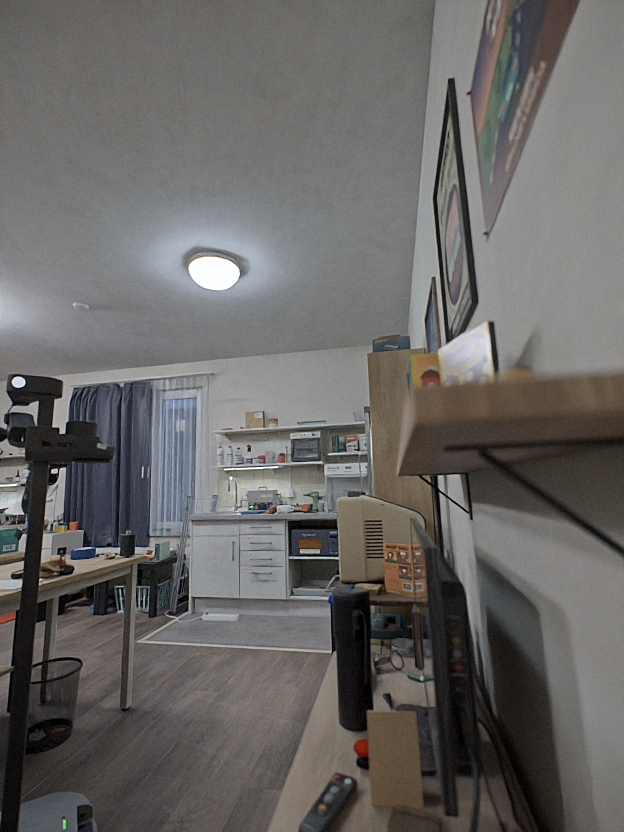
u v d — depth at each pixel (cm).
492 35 69.6
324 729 93.6
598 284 41.1
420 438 29.5
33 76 143.3
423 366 75.9
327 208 215.1
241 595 349.8
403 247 252.1
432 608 63.9
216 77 145.4
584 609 49.0
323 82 148.2
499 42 66.1
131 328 364.3
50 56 136.9
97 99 152.2
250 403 440.2
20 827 112.6
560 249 49.2
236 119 162.0
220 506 427.0
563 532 53.7
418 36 133.9
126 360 451.4
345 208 215.5
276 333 385.3
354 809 70.1
